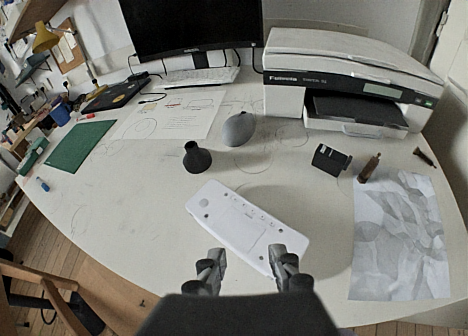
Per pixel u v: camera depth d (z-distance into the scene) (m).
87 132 0.442
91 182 0.298
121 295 0.358
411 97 0.230
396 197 0.206
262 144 0.315
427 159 0.227
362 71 0.235
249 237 0.180
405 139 0.283
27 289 0.522
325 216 0.212
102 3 0.435
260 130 0.341
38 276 0.220
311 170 0.265
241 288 0.166
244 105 0.410
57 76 0.777
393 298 0.117
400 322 0.399
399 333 0.361
